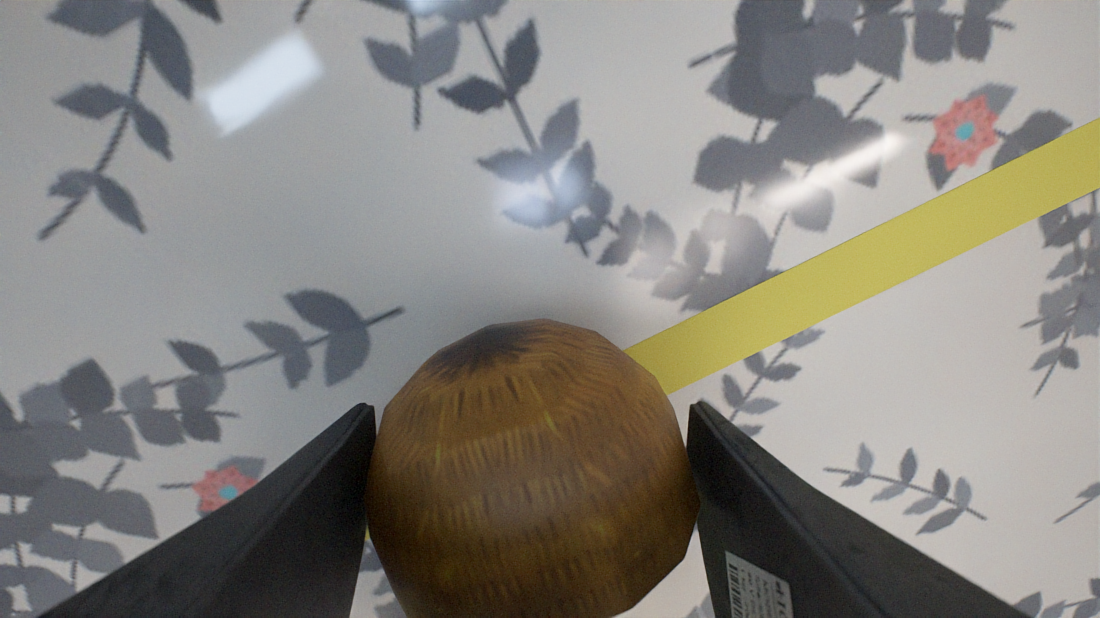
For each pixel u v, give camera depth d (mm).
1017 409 129
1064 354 126
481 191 102
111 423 109
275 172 97
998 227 114
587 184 103
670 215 106
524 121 98
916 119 105
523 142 100
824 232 111
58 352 104
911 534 139
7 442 108
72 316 102
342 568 76
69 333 103
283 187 98
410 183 100
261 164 96
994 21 101
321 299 105
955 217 112
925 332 120
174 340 105
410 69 94
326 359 109
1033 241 116
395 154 98
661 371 117
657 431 73
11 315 101
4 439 108
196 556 51
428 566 66
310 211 100
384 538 69
